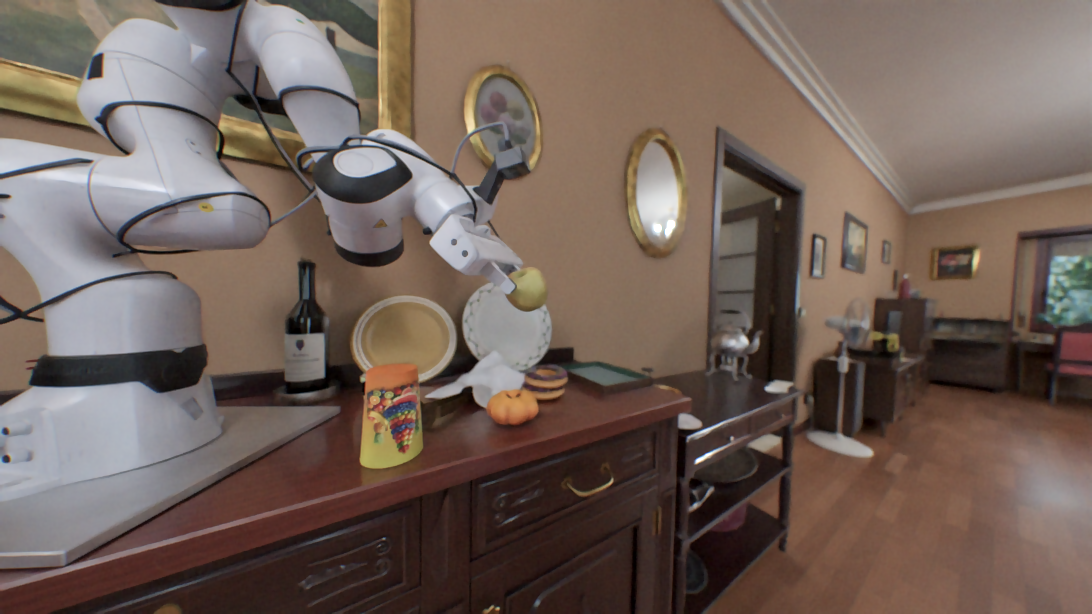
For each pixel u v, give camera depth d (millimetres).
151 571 240
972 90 2172
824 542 1284
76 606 238
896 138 2796
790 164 2098
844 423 2350
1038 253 3842
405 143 400
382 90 705
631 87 1201
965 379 3923
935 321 4419
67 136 491
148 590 259
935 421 2734
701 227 1523
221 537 261
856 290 3206
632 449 602
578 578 540
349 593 342
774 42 1761
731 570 1011
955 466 1942
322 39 418
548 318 979
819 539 1300
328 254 688
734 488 1044
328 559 327
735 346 1314
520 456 425
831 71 2027
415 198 390
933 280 4449
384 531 359
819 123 2372
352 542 341
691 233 1477
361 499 319
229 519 270
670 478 679
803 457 2017
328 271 689
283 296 648
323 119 415
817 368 2620
